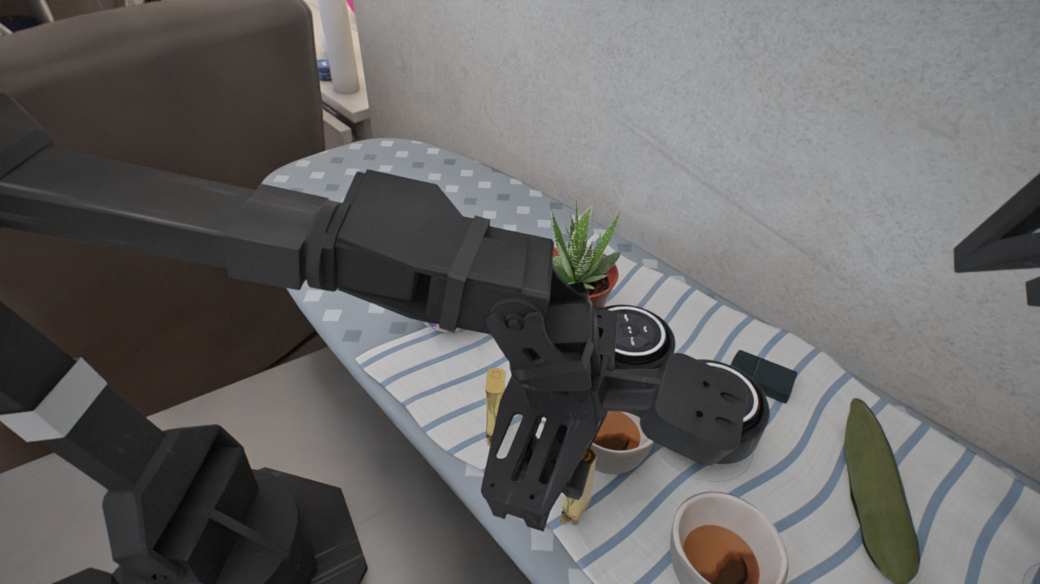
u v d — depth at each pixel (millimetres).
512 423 574
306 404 728
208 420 710
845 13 577
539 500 352
